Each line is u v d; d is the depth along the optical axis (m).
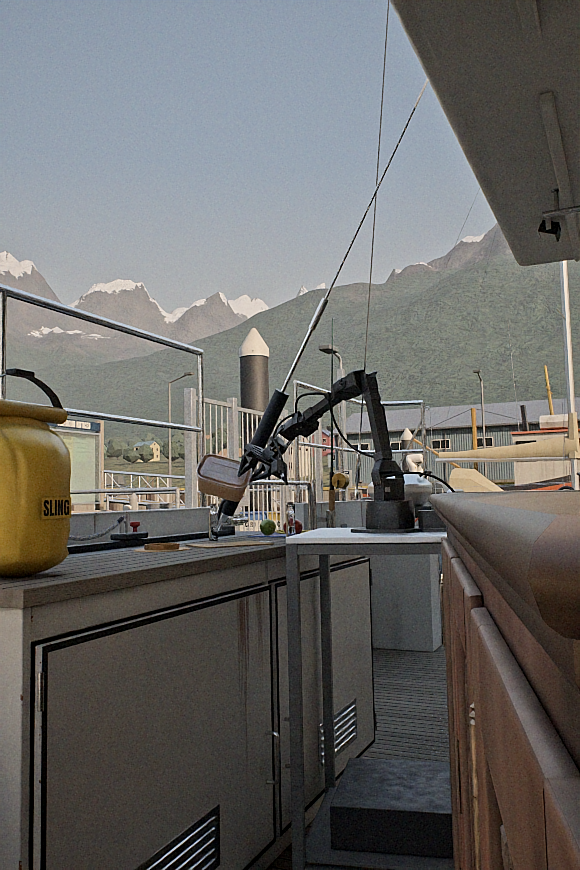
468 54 2.199
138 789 1.384
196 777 1.565
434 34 2.100
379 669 4.186
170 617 1.509
